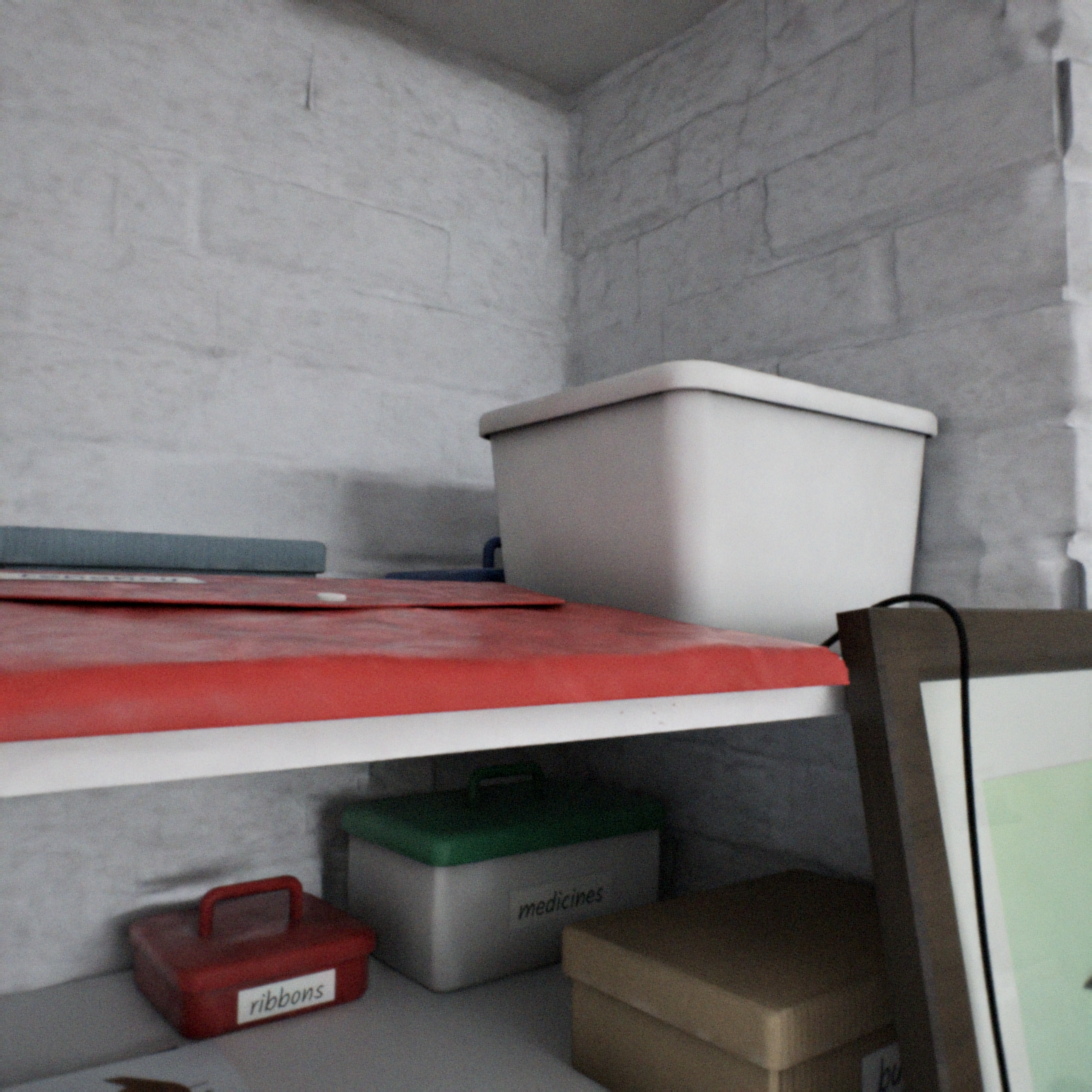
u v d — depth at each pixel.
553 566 0.566
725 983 0.451
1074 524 0.564
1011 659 0.460
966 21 0.626
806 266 0.725
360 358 0.812
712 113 0.806
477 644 0.316
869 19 0.693
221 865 0.721
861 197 0.683
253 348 0.749
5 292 0.650
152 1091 0.489
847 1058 0.453
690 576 0.489
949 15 0.637
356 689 0.258
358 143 0.818
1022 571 0.580
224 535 0.732
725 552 0.497
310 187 0.794
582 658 0.310
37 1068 0.526
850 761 0.672
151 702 0.226
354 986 0.612
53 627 0.281
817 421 0.539
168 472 0.706
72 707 0.216
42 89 0.672
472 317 0.877
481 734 0.308
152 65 0.719
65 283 0.675
